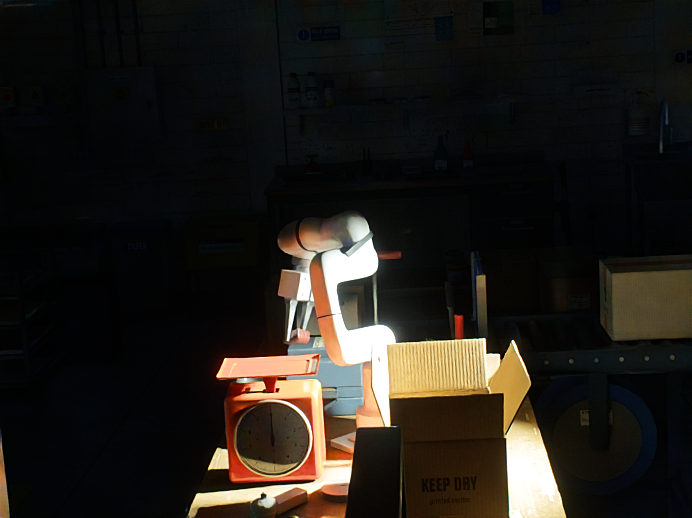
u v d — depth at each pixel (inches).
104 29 323.60
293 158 327.71
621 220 326.18
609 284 152.91
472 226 325.56
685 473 199.47
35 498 205.68
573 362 149.24
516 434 119.68
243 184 329.68
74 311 284.64
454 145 324.61
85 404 255.01
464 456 94.89
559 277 229.28
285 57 322.44
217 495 108.92
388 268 332.06
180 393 258.29
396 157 326.04
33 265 326.57
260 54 322.47
